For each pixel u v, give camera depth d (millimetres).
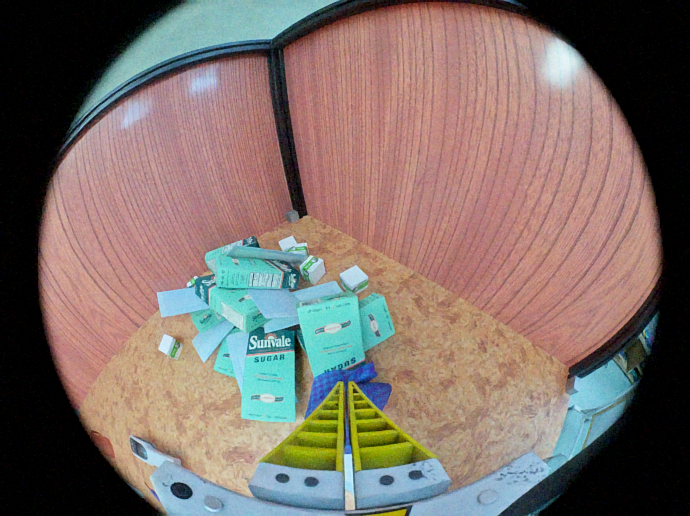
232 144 420
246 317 263
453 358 333
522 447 143
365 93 292
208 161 392
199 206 437
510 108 147
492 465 144
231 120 372
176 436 176
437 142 274
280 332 333
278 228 694
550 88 68
